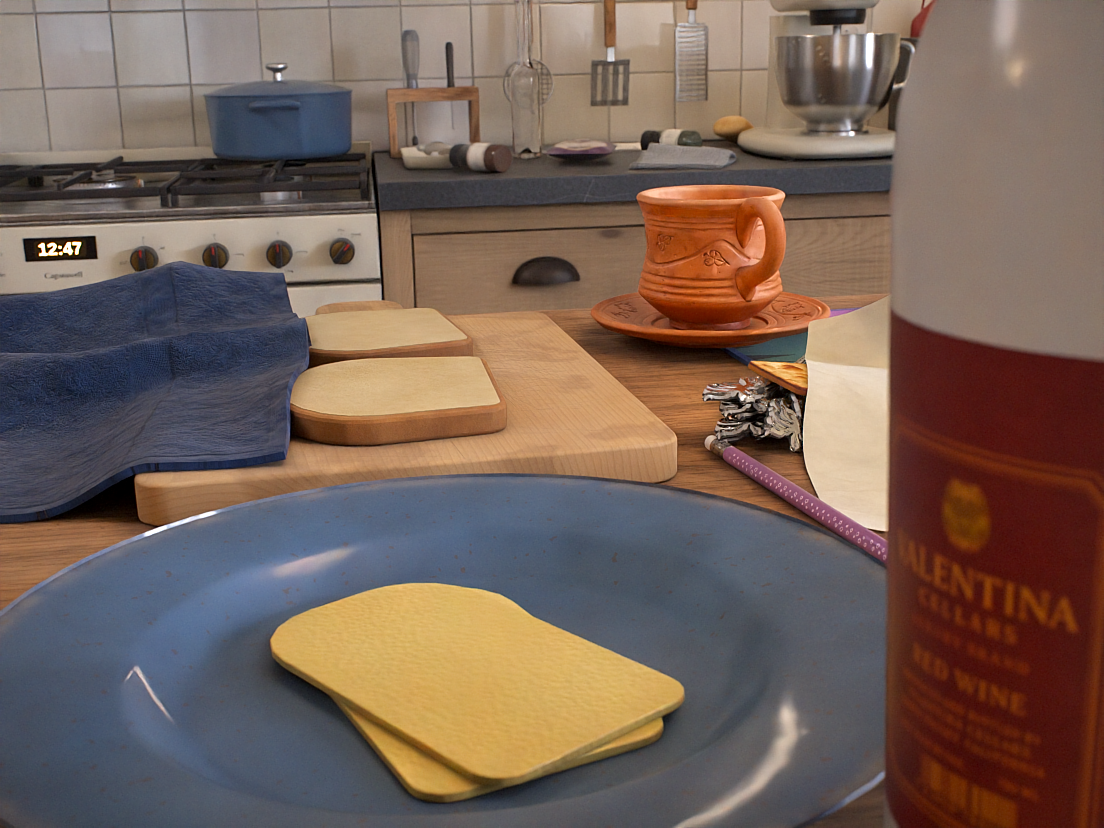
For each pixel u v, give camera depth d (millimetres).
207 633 406
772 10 2577
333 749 344
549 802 297
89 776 306
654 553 441
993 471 194
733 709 355
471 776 322
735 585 412
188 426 578
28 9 2398
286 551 446
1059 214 178
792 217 2087
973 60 187
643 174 2010
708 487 555
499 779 319
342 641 394
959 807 213
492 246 2034
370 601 422
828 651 362
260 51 2471
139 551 439
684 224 780
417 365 647
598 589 441
